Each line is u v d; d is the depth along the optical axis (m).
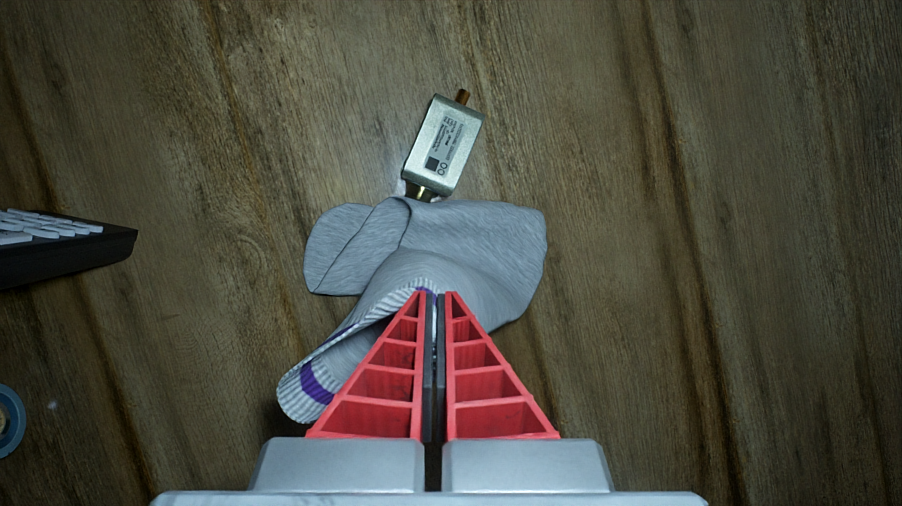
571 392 0.277
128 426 0.257
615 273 0.273
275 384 0.262
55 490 0.257
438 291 0.139
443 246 0.247
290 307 0.259
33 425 0.253
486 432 0.098
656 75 0.265
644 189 0.270
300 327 0.260
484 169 0.262
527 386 0.274
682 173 0.271
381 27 0.251
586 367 0.276
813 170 0.278
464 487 0.075
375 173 0.257
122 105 0.243
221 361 0.258
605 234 0.270
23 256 0.172
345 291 0.249
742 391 0.286
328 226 0.255
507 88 0.259
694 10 0.264
